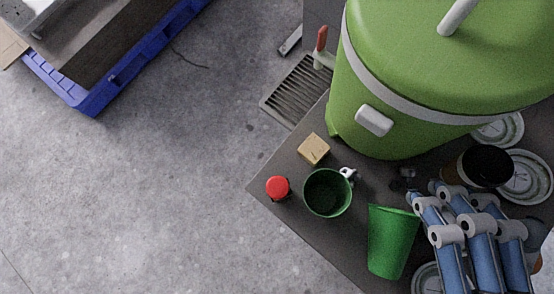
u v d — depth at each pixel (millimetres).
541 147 480
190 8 1602
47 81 1428
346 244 470
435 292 430
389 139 344
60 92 1401
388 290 445
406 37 230
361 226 476
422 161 494
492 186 380
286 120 649
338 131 459
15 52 1487
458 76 219
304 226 485
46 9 1201
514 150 461
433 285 433
